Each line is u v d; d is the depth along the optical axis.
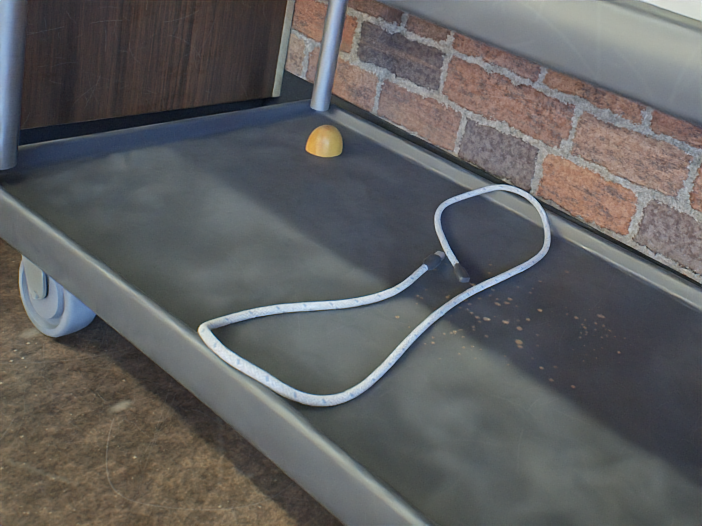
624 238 0.963
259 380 0.547
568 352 0.710
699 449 0.630
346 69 1.217
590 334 0.747
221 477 0.670
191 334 0.579
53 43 0.970
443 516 0.505
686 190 0.909
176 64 1.121
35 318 0.786
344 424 0.559
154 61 1.091
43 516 0.605
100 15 1.004
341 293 0.711
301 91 1.276
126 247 0.704
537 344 0.709
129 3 1.030
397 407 0.587
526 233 0.923
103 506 0.623
